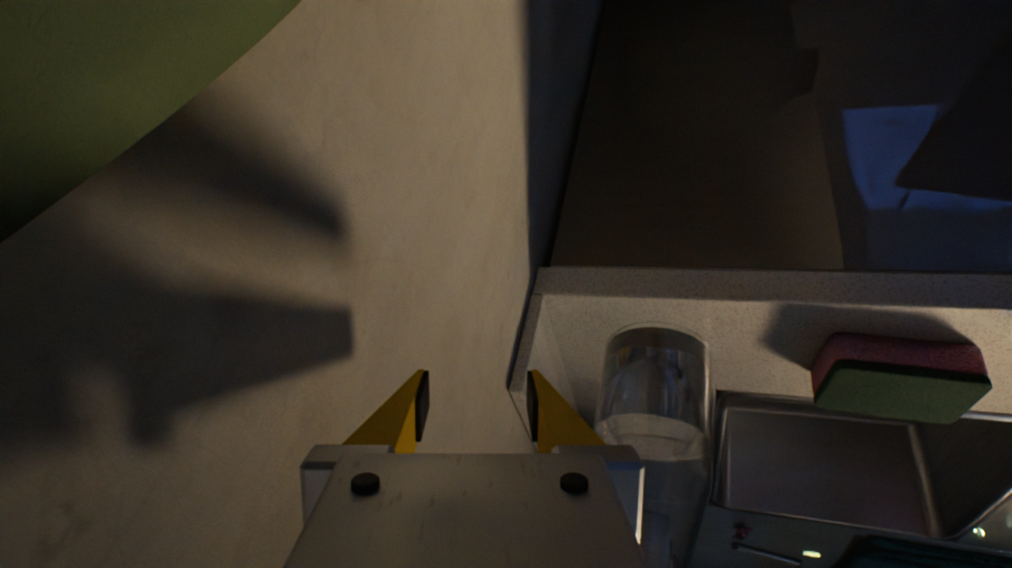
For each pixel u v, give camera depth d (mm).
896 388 416
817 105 535
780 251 444
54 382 126
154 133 147
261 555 188
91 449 134
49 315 125
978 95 494
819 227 450
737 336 463
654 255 472
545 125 517
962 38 543
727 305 436
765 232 459
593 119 604
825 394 442
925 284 399
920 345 413
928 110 498
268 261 188
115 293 138
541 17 496
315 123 209
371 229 247
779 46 604
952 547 692
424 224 294
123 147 72
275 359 192
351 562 99
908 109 504
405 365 278
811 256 435
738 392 532
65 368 128
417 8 281
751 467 778
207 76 83
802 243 444
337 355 225
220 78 167
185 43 76
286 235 196
